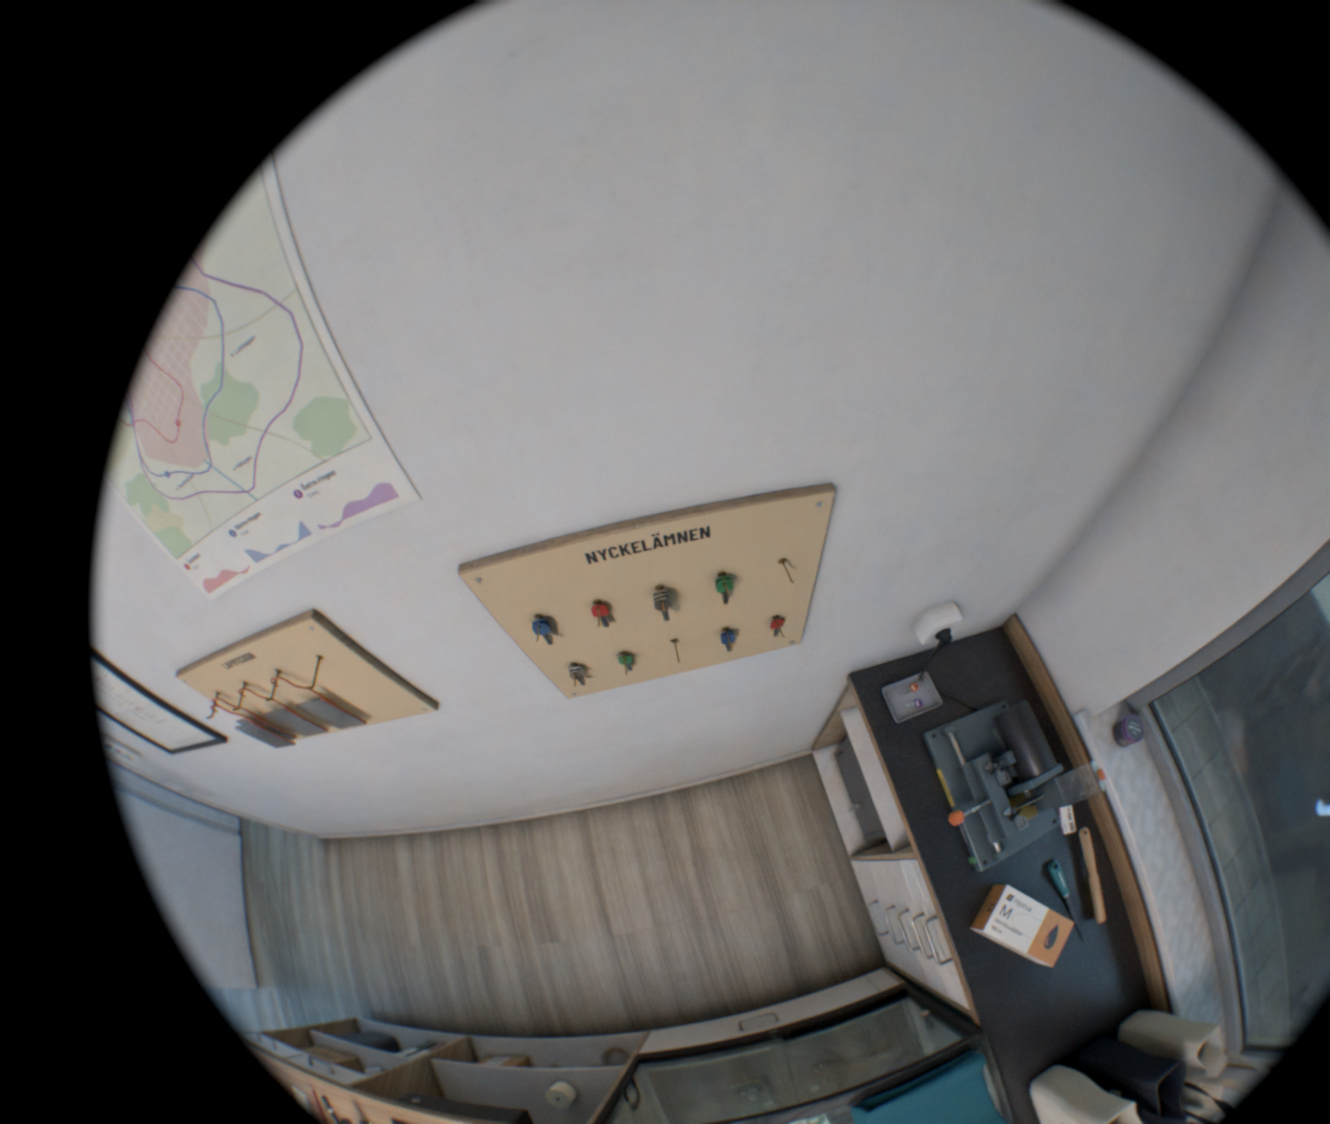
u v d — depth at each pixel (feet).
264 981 2.323
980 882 2.775
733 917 4.930
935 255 0.950
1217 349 1.309
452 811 4.353
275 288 0.379
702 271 0.882
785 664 3.136
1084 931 2.460
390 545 1.201
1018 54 0.343
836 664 3.454
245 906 3.042
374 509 1.055
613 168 0.588
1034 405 1.582
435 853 4.850
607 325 0.930
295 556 1.005
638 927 4.750
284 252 0.328
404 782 3.126
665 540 1.631
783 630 2.557
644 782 5.107
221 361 0.387
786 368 1.209
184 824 2.322
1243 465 1.421
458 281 0.669
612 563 1.642
